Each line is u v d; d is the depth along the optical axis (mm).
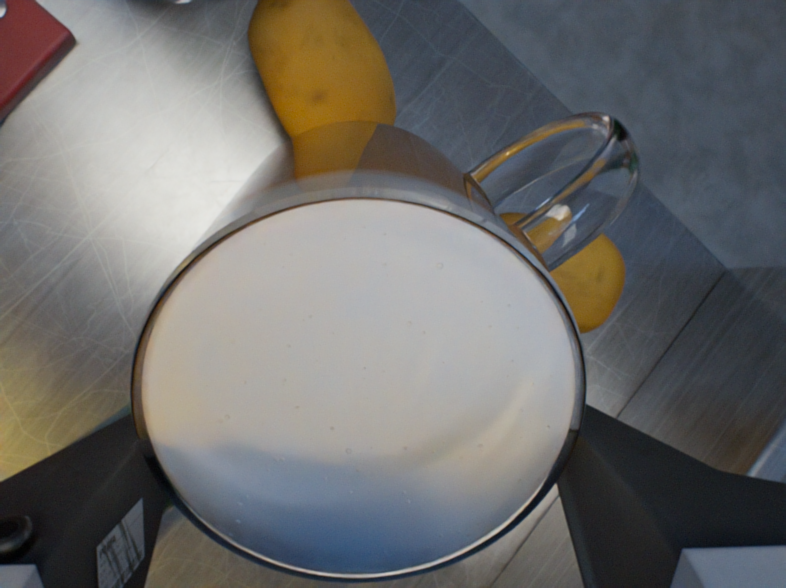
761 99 1296
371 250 93
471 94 328
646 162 1244
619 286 303
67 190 288
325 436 105
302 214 94
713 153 1276
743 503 87
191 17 297
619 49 1224
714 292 357
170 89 296
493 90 331
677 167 1259
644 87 1238
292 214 94
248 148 305
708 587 71
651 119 1243
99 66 290
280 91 266
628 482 93
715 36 1269
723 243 1287
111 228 293
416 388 102
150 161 296
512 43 1177
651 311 354
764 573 72
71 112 288
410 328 98
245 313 95
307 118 268
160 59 295
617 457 101
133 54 292
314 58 259
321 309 96
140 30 293
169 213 298
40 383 288
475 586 337
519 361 102
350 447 106
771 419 264
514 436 108
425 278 95
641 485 92
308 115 267
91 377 293
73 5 286
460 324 98
